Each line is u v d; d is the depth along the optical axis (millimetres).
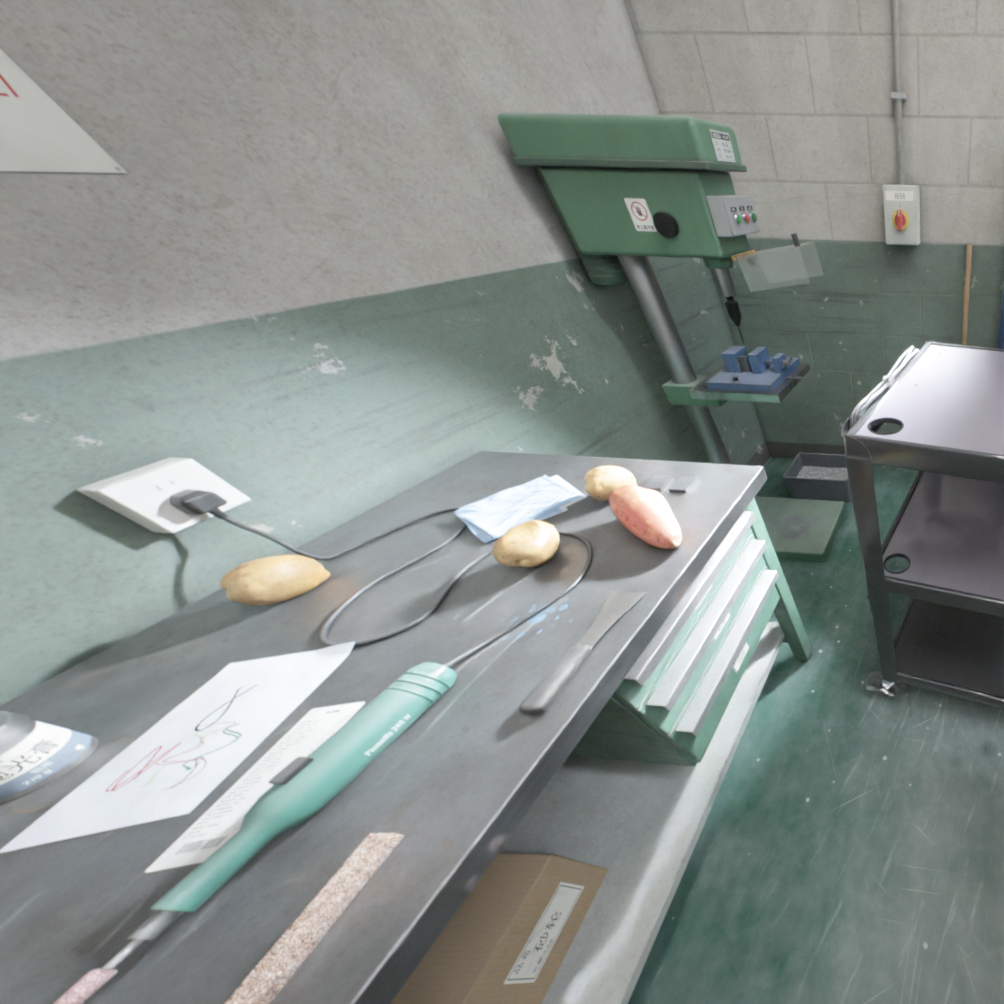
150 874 385
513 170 1037
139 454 586
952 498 1161
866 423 716
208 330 634
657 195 1043
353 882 374
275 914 366
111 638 575
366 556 709
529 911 693
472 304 969
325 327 749
